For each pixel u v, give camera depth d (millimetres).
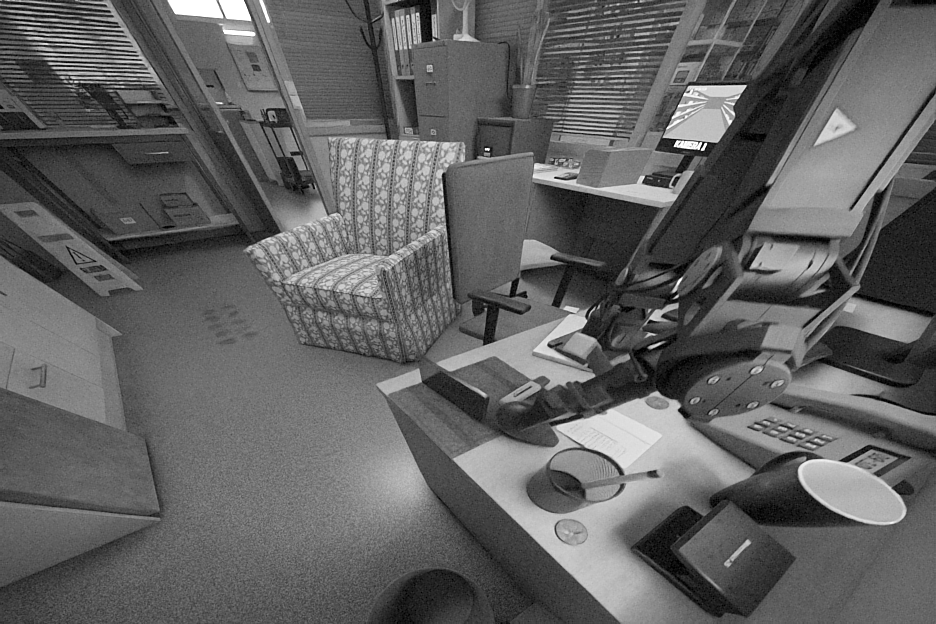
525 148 1971
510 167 785
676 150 1472
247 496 1078
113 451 1007
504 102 2037
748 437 370
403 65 2236
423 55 1812
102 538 930
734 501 303
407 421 472
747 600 238
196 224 2613
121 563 922
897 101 154
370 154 1299
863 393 479
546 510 336
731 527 266
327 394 1445
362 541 973
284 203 3919
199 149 2477
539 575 452
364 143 1286
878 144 162
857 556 308
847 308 672
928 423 317
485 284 1046
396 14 2030
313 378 1525
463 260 883
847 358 523
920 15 141
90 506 818
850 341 560
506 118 1905
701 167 273
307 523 1012
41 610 837
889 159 163
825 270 184
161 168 2456
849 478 259
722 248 197
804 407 399
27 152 2087
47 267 2243
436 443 399
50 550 854
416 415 433
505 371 503
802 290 194
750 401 197
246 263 2539
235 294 2150
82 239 1952
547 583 443
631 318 454
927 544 301
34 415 849
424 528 1003
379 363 1614
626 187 1545
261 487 1103
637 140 1702
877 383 496
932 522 322
